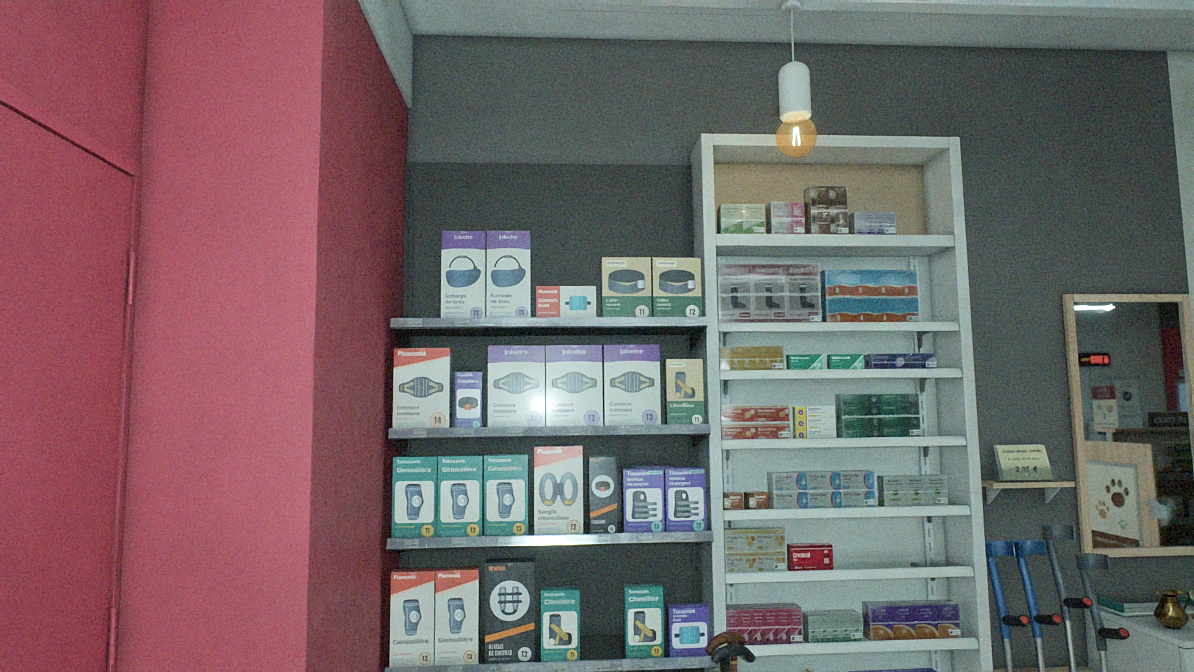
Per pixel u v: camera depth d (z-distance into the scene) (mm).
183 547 1576
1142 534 2756
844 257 2780
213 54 1687
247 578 1578
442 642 2281
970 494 2528
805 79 2290
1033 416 2787
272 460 1606
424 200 2689
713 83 2836
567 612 2309
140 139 1649
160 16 1688
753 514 2477
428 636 2279
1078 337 2818
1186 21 2749
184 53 1683
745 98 2838
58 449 1371
